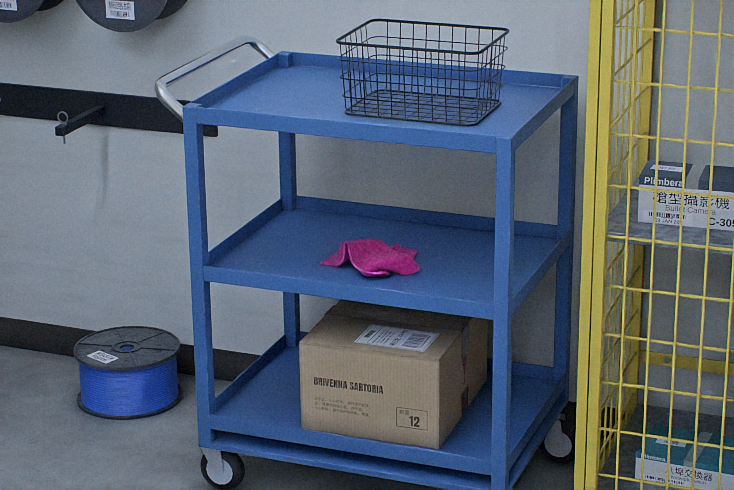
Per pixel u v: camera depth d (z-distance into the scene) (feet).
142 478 12.552
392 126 10.804
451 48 11.699
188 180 11.455
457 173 12.801
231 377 14.084
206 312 11.767
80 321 14.474
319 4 12.765
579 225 12.585
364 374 11.676
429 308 11.121
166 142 13.616
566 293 12.361
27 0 13.039
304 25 12.863
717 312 12.417
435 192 12.915
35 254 14.419
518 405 12.317
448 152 12.773
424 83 11.830
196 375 11.934
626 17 11.214
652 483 11.316
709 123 11.993
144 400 13.485
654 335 12.650
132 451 12.954
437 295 11.356
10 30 13.803
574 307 12.808
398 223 12.682
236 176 13.486
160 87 11.373
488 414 12.186
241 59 13.143
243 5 12.991
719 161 12.055
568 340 12.512
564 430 12.568
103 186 13.960
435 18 12.472
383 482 12.452
